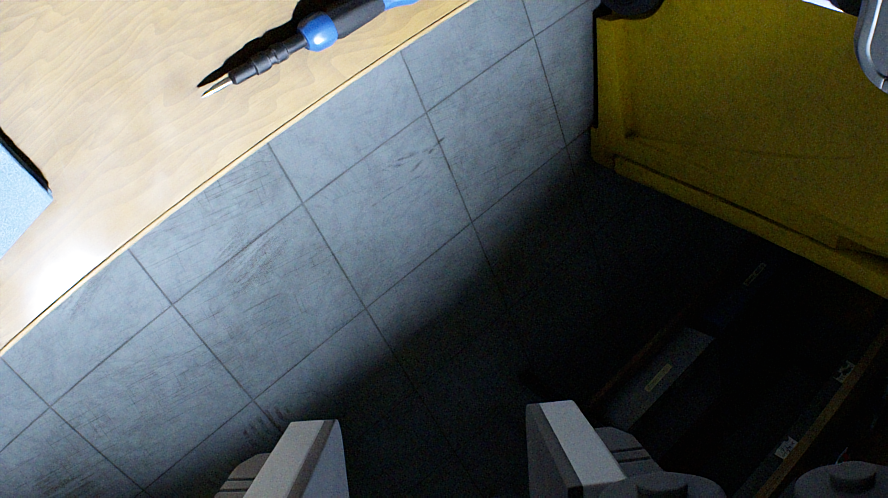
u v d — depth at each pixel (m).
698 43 1.404
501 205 1.670
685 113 1.511
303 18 0.395
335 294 1.491
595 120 1.743
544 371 2.042
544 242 1.813
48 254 0.366
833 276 2.509
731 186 1.444
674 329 1.985
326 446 0.097
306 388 1.547
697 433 2.376
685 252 2.246
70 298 1.146
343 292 1.501
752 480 1.546
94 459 1.292
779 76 1.275
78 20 0.326
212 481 1.493
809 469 1.613
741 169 1.423
